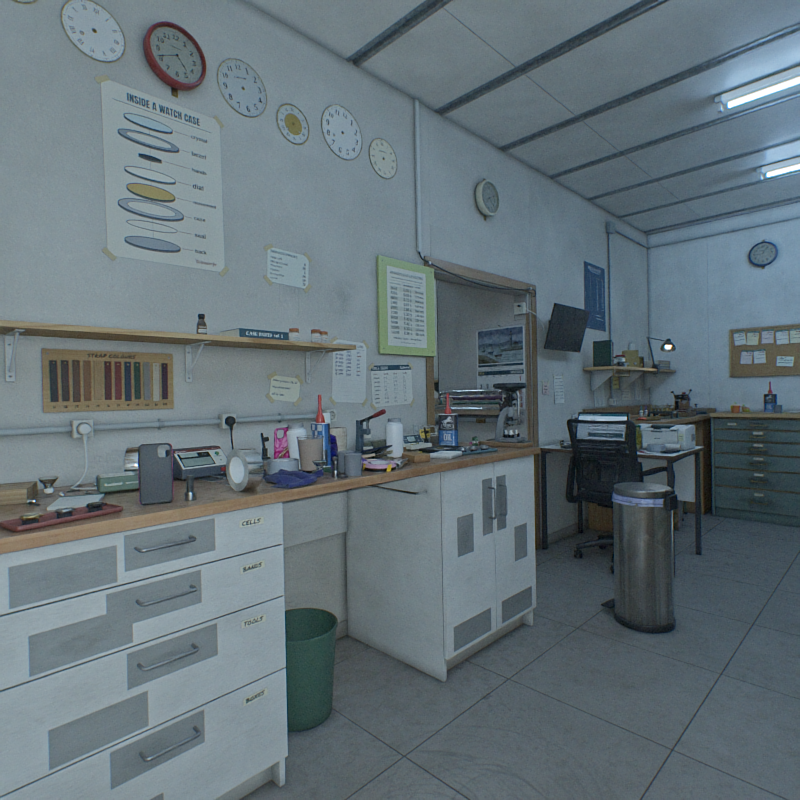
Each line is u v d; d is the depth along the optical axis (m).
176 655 1.274
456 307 4.133
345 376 2.469
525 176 3.659
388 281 2.656
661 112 3.012
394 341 2.684
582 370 4.278
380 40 2.381
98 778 1.150
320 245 2.370
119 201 1.764
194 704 1.305
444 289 4.216
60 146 1.643
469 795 1.459
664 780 1.501
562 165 3.692
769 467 4.291
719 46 2.441
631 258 5.062
